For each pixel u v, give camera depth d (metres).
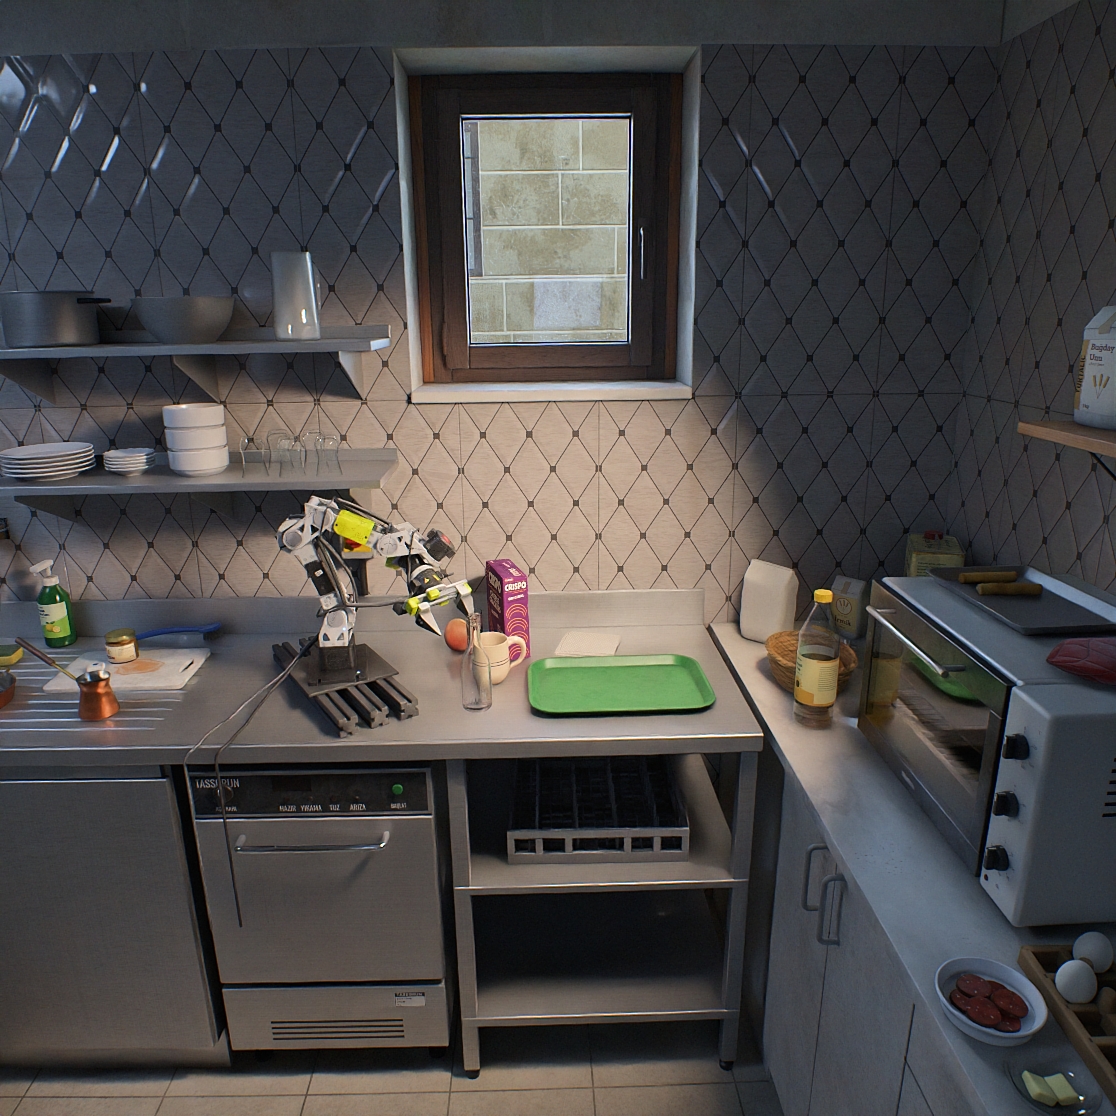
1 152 1.874
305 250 1.953
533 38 1.851
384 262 1.965
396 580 2.187
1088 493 1.600
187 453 1.874
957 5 1.849
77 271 1.952
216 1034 1.862
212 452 1.897
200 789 1.674
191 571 2.166
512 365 2.239
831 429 2.102
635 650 2.062
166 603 2.173
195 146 1.883
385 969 1.808
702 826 1.952
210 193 1.912
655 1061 1.947
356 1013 1.847
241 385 2.036
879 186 1.942
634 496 2.139
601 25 1.846
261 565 2.166
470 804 2.054
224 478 1.882
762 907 1.927
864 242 1.977
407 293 2.028
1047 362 1.720
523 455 2.102
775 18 1.851
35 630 2.185
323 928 1.774
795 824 1.605
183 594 2.184
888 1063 1.177
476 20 1.838
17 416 2.043
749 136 1.906
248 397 2.045
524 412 2.072
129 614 2.179
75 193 1.904
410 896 1.756
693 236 2.007
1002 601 1.380
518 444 2.094
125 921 1.745
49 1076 1.911
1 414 2.041
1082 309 1.603
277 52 1.833
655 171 2.113
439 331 2.231
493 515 2.144
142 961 1.775
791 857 1.633
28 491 1.825
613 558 2.184
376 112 1.873
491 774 2.187
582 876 1.784
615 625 2.220
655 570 2.196
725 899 2.315
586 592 2.192
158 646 2.123
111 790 1.656
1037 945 1.050
